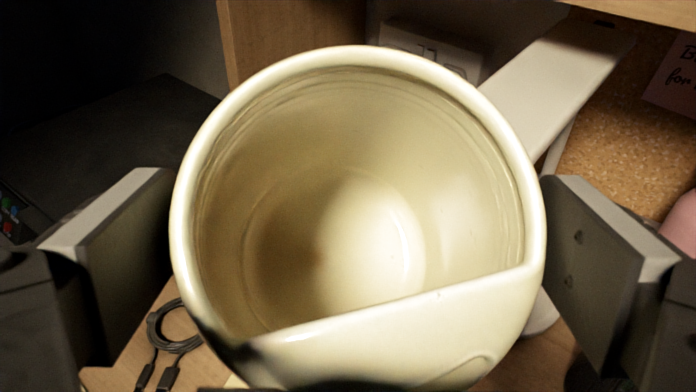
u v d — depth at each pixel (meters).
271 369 0.083
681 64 0.457
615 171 0.548
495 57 0.587
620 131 0.522
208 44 0.939
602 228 0.077
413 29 0.611
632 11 0.270
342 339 0.082
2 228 0.703
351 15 0.635
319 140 0.161
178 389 0.492
